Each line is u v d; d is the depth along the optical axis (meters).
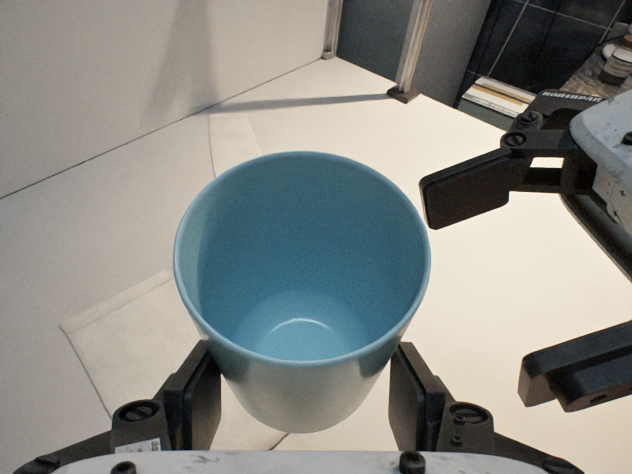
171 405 0.110
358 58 1.346
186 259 0.116
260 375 0.102
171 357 0.491
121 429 0.096
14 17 0.539
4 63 0.557
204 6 0.746
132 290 0.550
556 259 0.665
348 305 0.198
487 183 0.182
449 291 0.600
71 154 0.697
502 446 0.101
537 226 0.715
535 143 0.176
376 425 0.462
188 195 0.688
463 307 0.583
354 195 0.141
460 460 0.077
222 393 0.459
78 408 0.445
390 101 0.969
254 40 0.880
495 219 0.718
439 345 0.538
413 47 0.910
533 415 0.486
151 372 0.477
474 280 0.619
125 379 0.469
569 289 0.624
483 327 0.563
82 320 0.514
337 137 0.846
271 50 0.936
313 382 0.102
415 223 0.119
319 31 1.031
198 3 0.733
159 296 0.547
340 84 1.004
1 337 0.492
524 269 0.643
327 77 1.022
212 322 0.149
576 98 0.195
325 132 0.854
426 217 0.194
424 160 0.819
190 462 0.074
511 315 0.581
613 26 1.415
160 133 0.800
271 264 0.179
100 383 0.463
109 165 0.722
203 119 0.846
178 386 0.111
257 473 0.070
